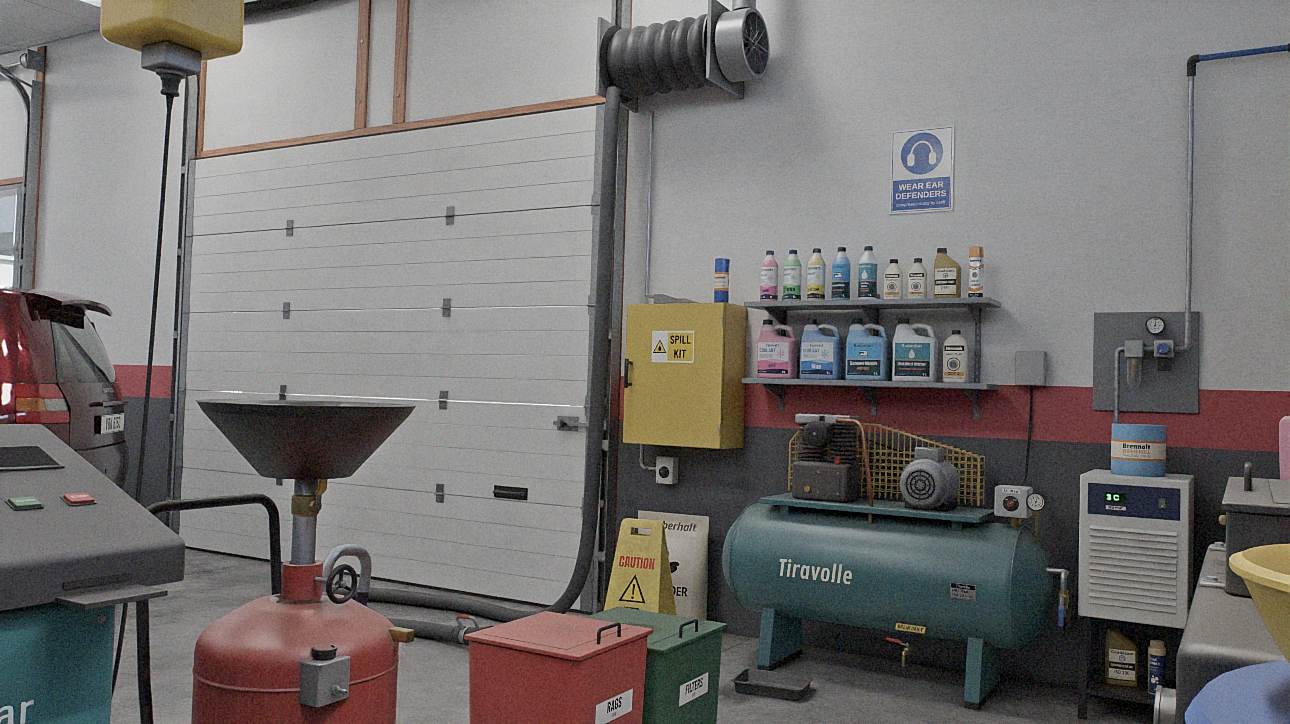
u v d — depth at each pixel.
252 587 6.035
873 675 4.539
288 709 1.929
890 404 4.870
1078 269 4.475
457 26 6.345
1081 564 4.012
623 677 2.701
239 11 1.878
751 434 5.226
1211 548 1.788
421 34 6.494
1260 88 4.158
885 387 4.885
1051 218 4.541
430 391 6.200
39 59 8.514
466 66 6.294
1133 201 4.377
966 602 4.065
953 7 4.801
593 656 2.571
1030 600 4.010
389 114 6.605
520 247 5.903
